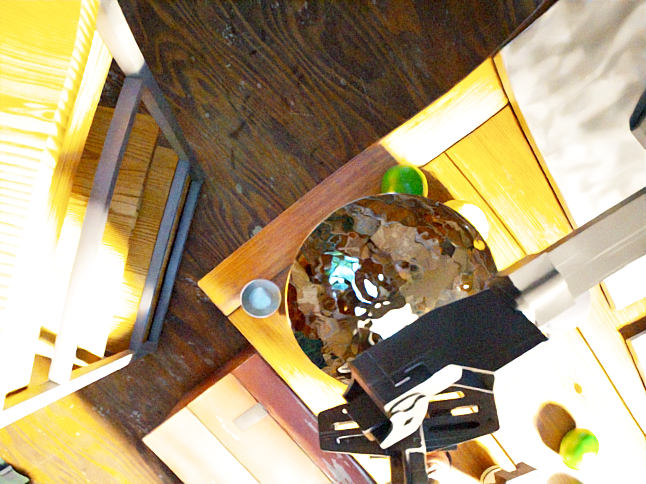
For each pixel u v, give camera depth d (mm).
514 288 335
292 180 1325
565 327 470
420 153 624
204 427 1056
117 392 1515
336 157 1301
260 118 1288
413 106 1246
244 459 1067
